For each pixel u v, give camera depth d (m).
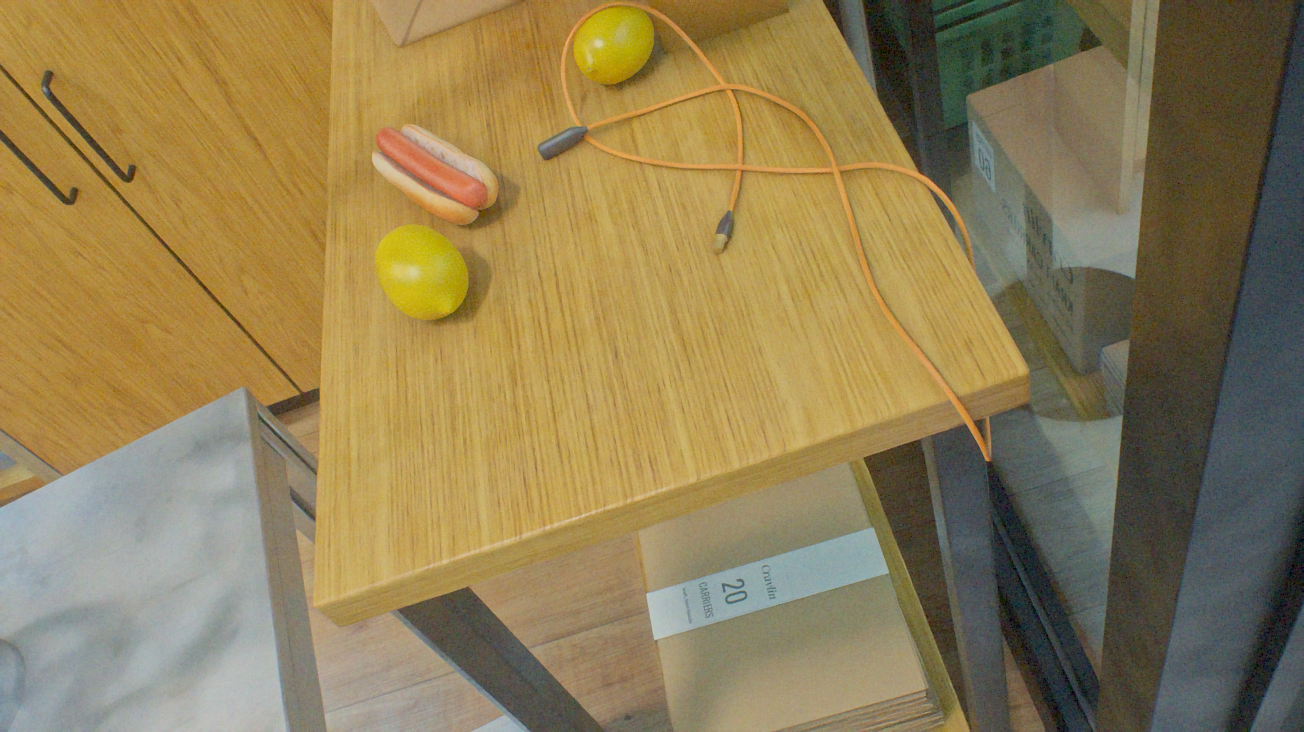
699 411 0.574
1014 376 0.530
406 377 0.657
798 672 1.025
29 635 0.721
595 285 0.657
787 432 0.548
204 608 0.689
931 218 0.608
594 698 1.423
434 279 0.643
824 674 1.016
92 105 1.363
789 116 0.699
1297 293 0.326
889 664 1.004
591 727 0.843
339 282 0.734
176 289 1.611
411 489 0.601
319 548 0.595
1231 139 0.293
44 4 1.257
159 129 1.406
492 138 0.783
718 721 1.019
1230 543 0.449
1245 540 0.450
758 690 1.026
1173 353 0.387
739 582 1.101
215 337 1.697
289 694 0.638
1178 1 0.297
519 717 0.766
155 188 1.472
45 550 0.766
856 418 0.541
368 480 0.615
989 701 0.909
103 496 0.783
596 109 0.767
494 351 0.648
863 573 1.066
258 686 0.640
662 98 0.751
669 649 1.080
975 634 0.801
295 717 0.631
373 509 0.600
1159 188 0.351
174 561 0.722
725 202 0.667
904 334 0.552
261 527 0.718
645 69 0.779
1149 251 0.377
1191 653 0.537
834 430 0.541
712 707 1.030
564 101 0.785
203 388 1.777
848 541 1.092
